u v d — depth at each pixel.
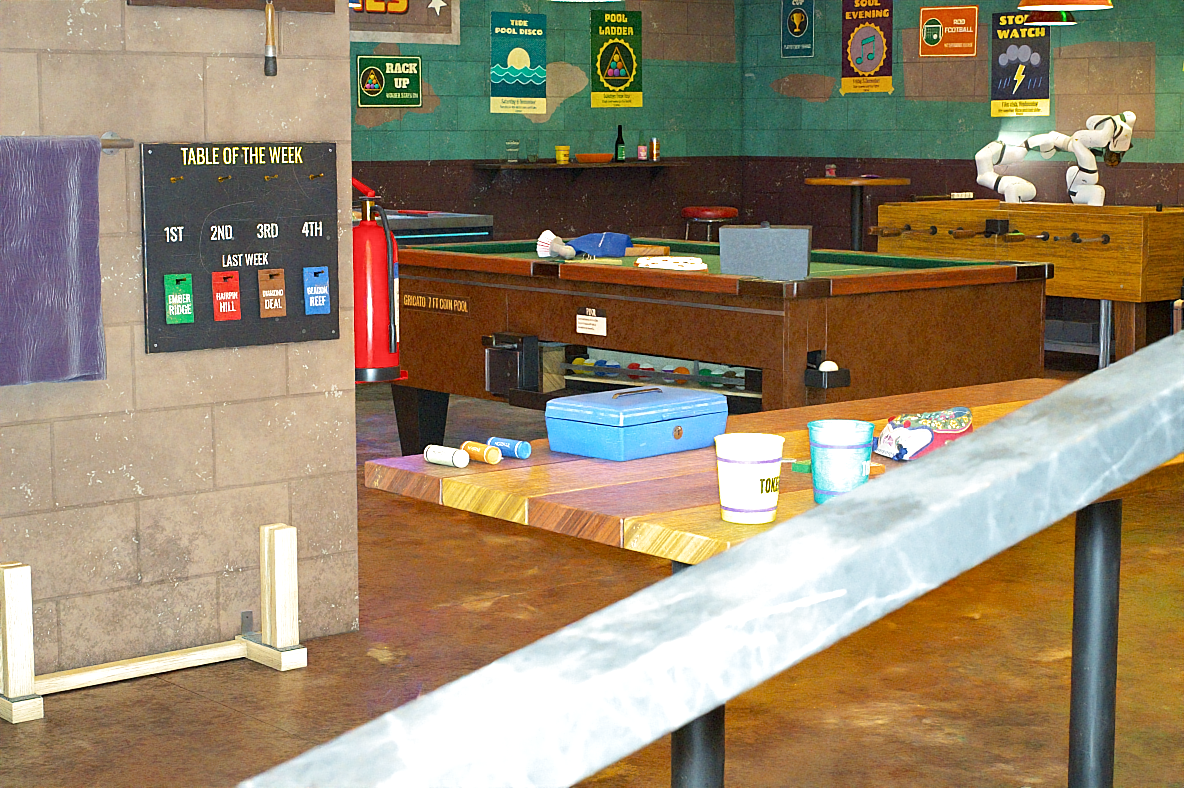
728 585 0.567
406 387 7.783
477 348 7.324
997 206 9.603
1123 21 11.381
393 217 10.745
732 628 0.548
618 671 0.525
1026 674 4.807
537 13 12.543
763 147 13.594
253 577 5.009
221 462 4.921
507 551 6.188
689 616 0.550
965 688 4.688
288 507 5.053
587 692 0.518
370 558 6.089
